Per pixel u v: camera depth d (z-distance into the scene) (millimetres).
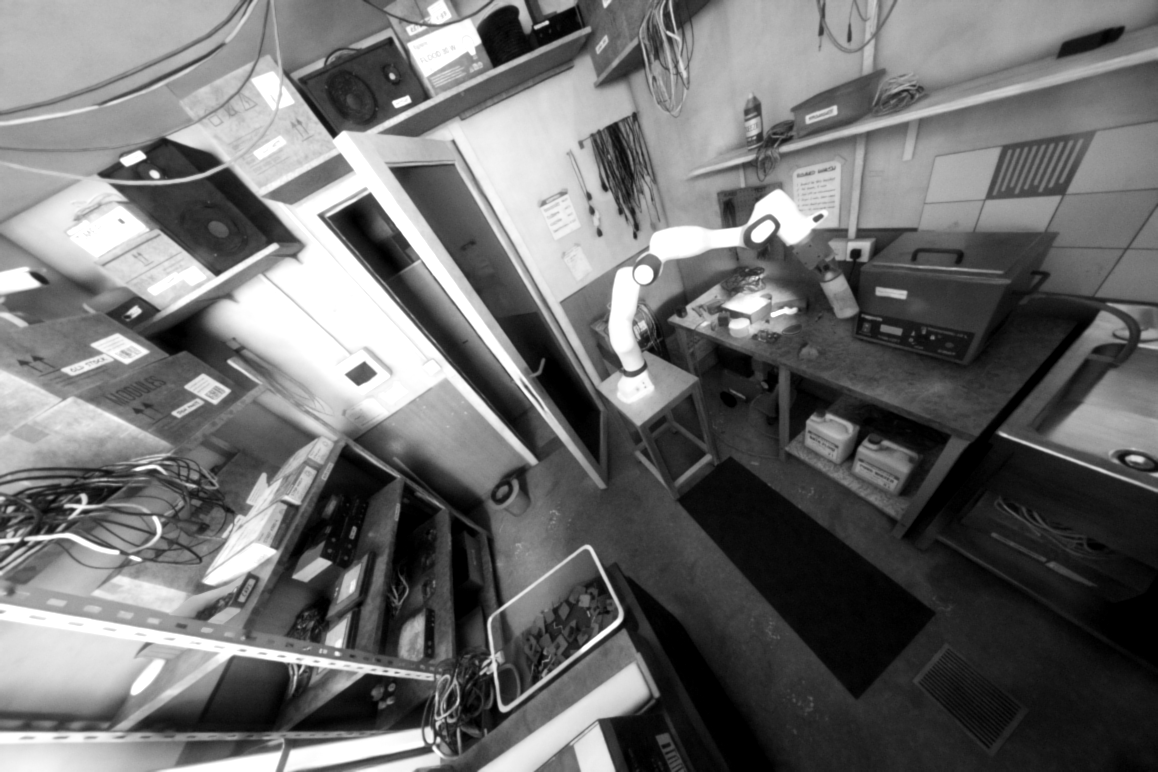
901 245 892
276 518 924
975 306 725
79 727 579
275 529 897
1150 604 712
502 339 1322
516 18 1158
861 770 833
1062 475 605
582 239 1910
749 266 1723
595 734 265
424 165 1152
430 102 1126
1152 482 500
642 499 1883
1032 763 718
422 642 1183
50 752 540
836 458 1349
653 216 2052
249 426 1385
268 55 901
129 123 895
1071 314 779
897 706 890
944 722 828
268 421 1498
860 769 835
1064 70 501
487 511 2382
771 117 1147
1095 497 575
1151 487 496
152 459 709
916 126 826
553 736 399
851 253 1149
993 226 814
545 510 2146
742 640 1182
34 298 928
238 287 1290
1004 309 739
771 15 948
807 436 1444
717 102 1288
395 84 1073
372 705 1111
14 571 451
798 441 1547
